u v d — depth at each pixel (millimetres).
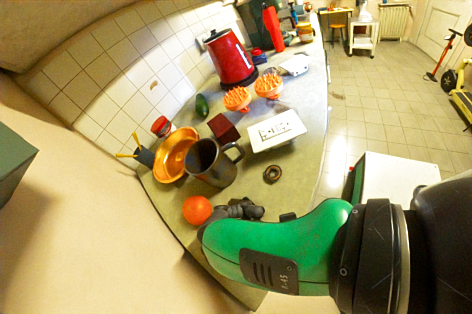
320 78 334
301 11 1094
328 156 894
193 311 65
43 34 114
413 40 833
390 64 980
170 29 503
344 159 798
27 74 129
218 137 296
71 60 229
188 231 211
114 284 52
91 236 85
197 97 515
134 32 382
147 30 421
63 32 169
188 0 527
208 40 403
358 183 522
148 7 390
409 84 699
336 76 1395
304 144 238
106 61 328
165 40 499
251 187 232
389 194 326
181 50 577
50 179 92
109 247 92
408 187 276
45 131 143
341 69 1425
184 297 81
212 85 637
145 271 93
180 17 524
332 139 963
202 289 107
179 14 515
